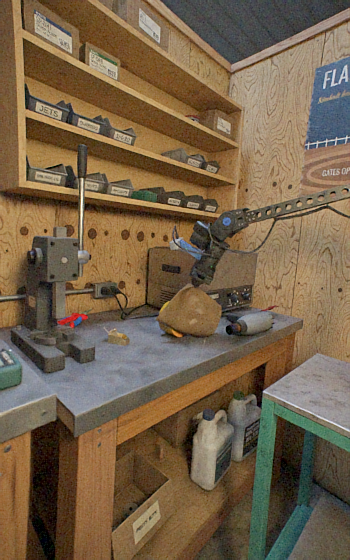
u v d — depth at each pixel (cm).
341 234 127.6
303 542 82.8
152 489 100.9
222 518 107.1
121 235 125.2
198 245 89.5
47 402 43.8
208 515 98.5
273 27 345.1
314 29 131.5
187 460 121.4
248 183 158.7
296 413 67.9
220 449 108.7
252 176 156.8
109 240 121.2
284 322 123.3
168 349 85.8
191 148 147.2
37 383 47.3
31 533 92.2
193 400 81.1
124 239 126.6
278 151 146.0
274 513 124.7
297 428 145.5
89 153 106.4
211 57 150.3
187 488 108.1
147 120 117.8
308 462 103.1
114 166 116.9
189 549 93.3
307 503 104.4
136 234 130.9
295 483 140.5
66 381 63.8
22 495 45.2
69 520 59.9
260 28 347.4
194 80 119.1
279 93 144.4
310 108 134.3
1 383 44.4
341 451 131.9
